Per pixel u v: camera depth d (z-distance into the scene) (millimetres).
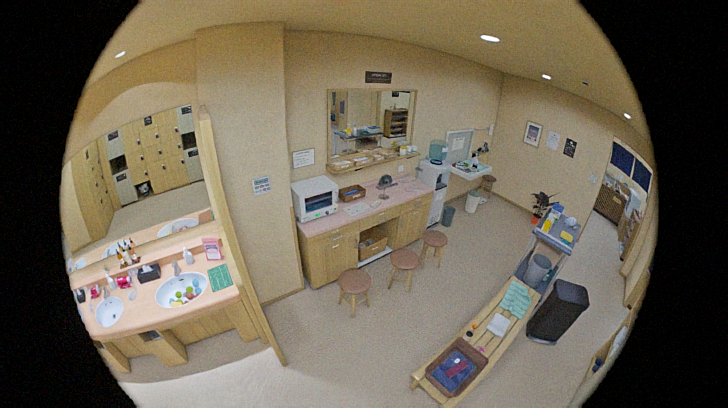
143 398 890
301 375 1677
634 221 2478
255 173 1654
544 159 3512
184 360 1467
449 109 3142
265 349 1848
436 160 3245
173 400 1114
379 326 2154
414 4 860
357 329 2119
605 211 3932
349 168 2392
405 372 1738
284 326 2087
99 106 854
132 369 1134
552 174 3448
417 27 1385
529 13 542
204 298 1467
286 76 1768
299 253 2234
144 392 978
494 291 2491
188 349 1658
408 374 1720
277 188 1815
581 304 1438
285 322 2128
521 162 3927
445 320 2198
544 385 1345
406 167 3137
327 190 2153
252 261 1959
